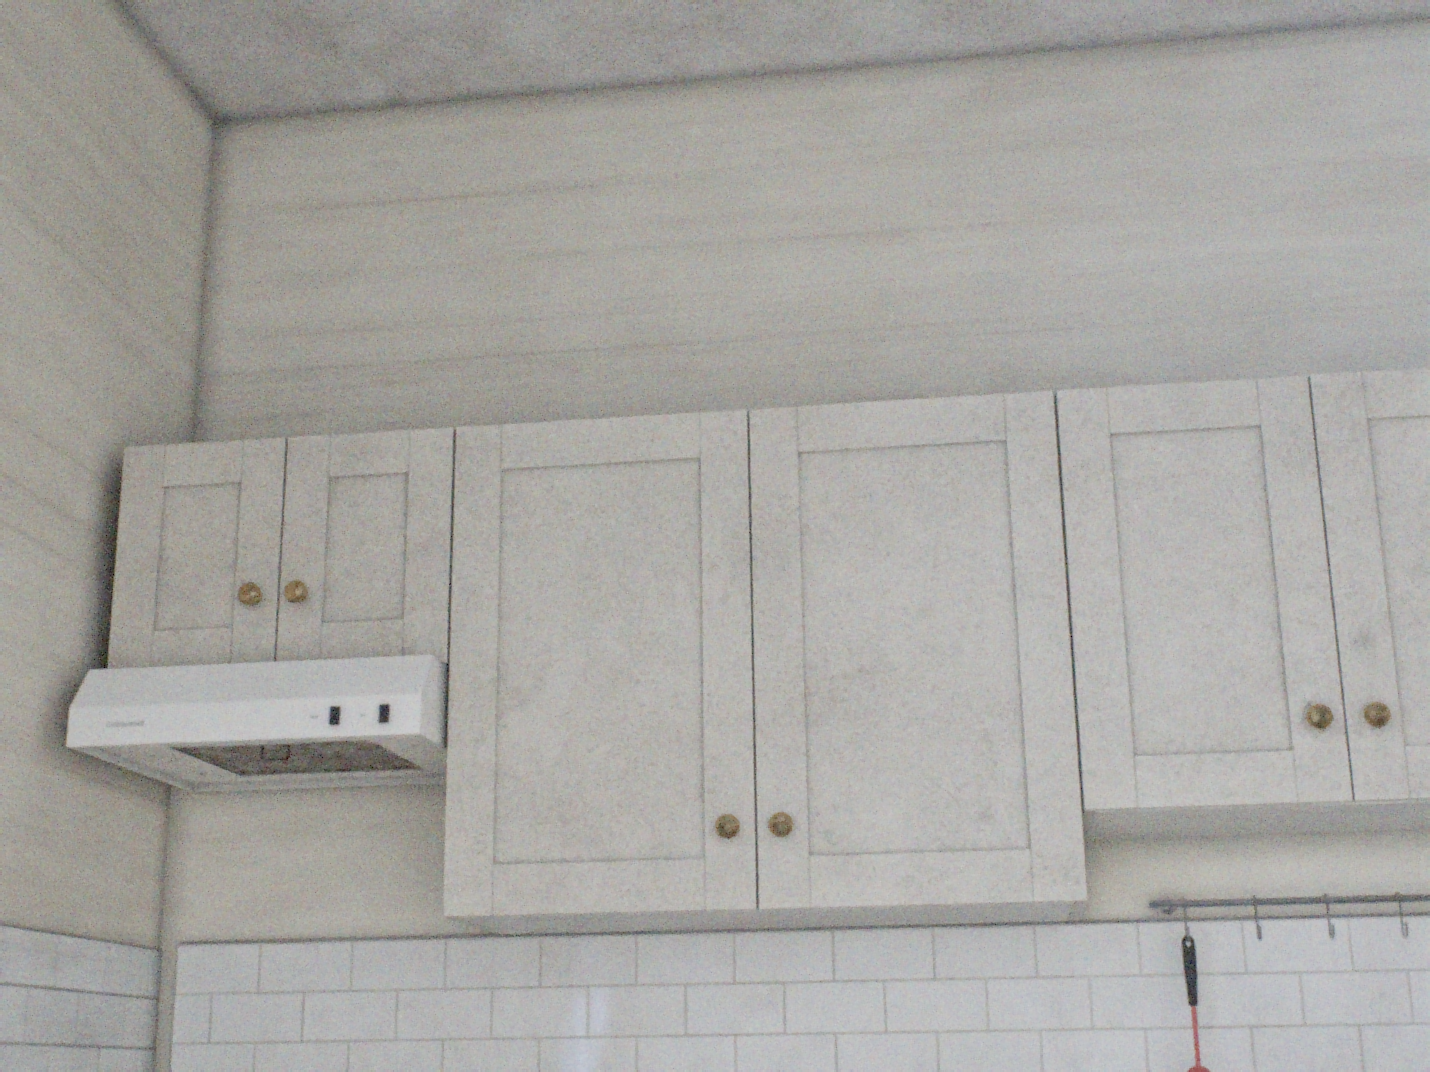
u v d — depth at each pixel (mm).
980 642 2608
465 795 2646
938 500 2673
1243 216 3066
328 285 3273
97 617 2836
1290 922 2748
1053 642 2586
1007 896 2502
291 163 3350
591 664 2680
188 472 2845
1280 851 2787
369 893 2968
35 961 2591
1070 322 3059
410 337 3223
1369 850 2769
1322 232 3039
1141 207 3096
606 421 2770
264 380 3240
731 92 3262
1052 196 3123
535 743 2660
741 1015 2824
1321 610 2545
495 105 3323
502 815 2639
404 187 3304
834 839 2563
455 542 2752
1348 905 2752
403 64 3212
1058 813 2522
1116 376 3023
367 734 2576
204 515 2831
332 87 3283
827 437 2714
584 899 2582
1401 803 2493
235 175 3360
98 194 2912
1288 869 2778
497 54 3185
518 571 2734
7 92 2645
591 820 2619
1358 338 2982
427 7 3044
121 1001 2841
